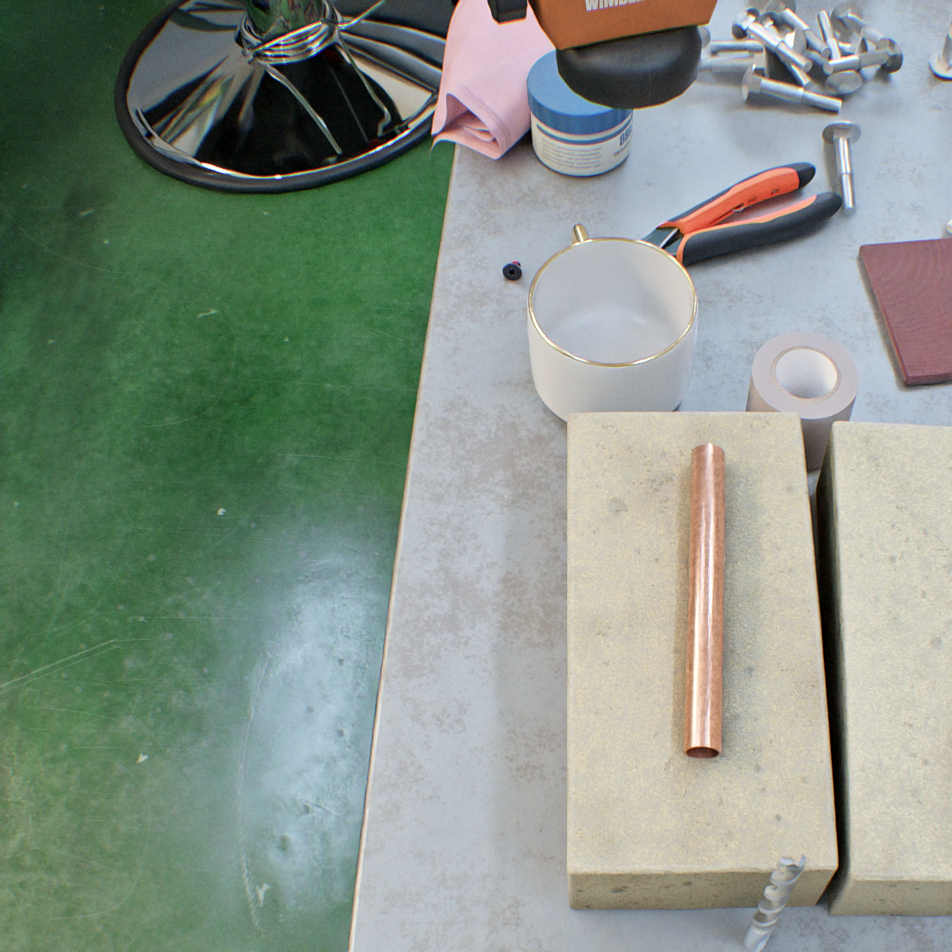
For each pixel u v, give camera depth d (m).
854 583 0.638
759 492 0.660
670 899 0.620
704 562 0.627
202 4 2.153
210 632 1.666
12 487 1.765
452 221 0.823
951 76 0.874
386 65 2.032
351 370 1.830
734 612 0.633
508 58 0.835
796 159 0.842
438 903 0.643
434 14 2.113
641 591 0.638
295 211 1.960
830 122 0.857
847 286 0.796
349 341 1.851
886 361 0.772
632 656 0.624
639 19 0.595
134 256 1.934
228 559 1.709
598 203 0.827
